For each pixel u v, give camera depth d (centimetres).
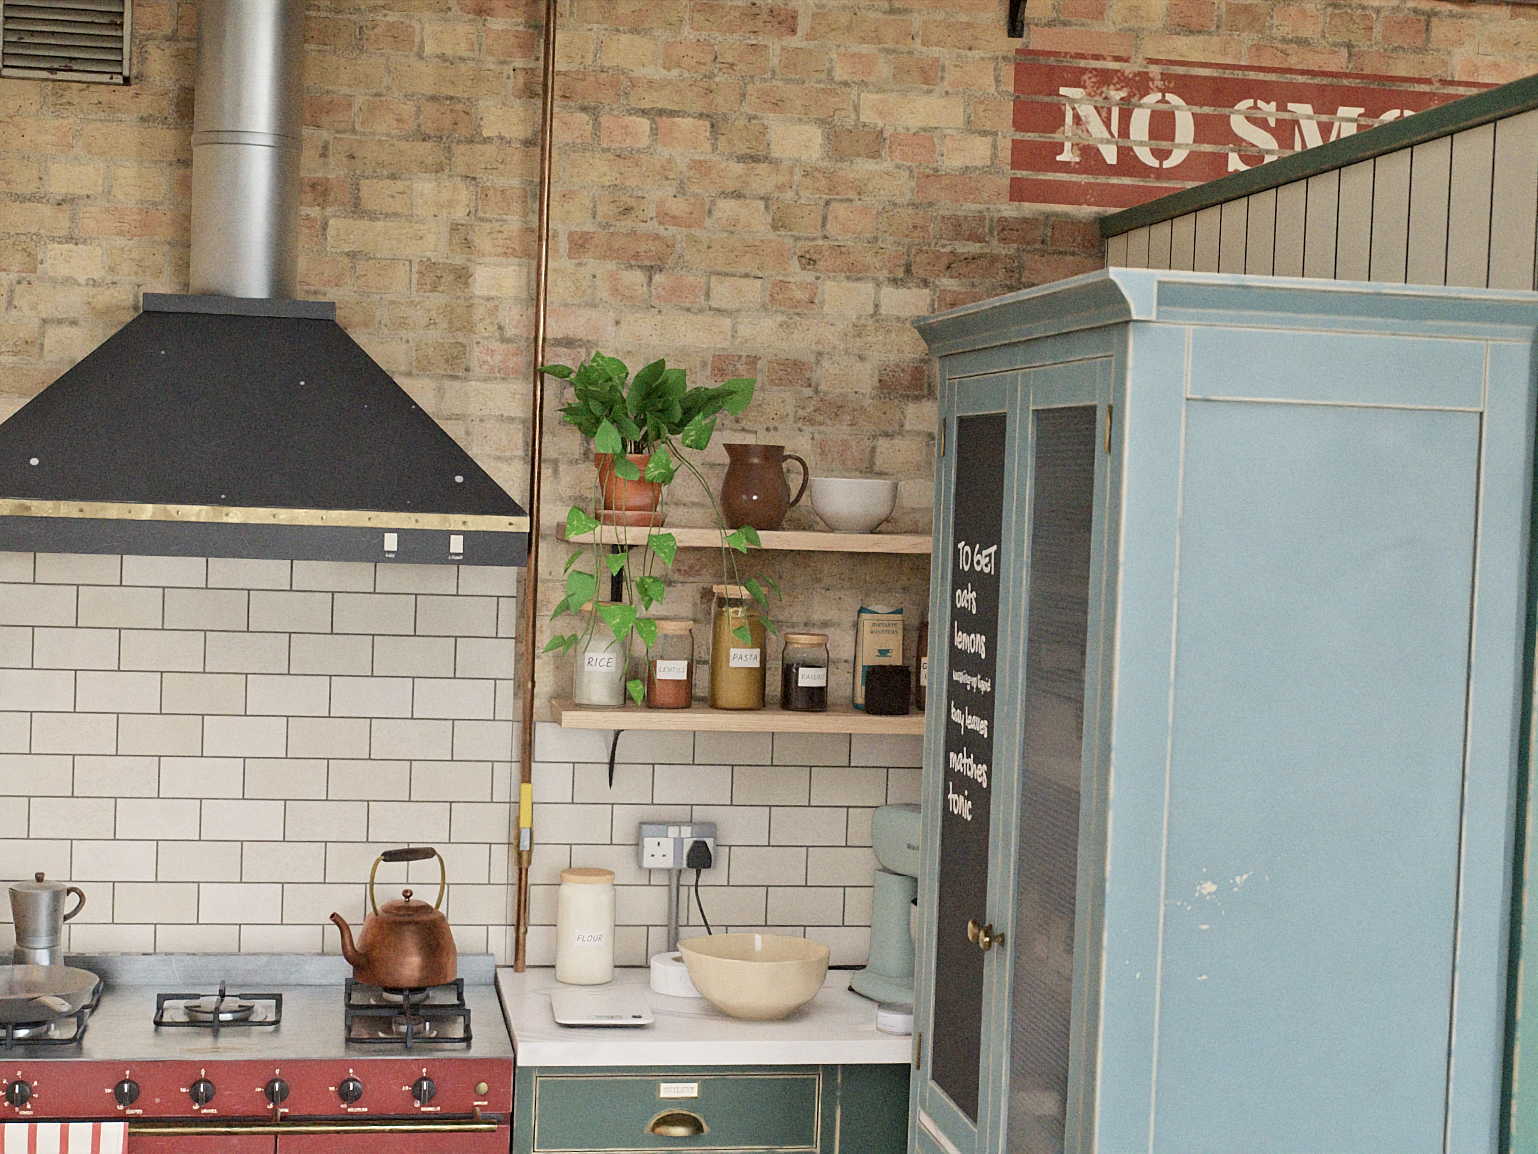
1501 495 293.1
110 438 392.9
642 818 454.2
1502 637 294.1
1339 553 290.5
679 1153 401.2
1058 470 313.2
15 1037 390.3
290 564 440.2
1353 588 291.0
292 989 436.3
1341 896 292.7
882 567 461.5
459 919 449.0
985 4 459.8
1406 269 332.4
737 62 451.8
